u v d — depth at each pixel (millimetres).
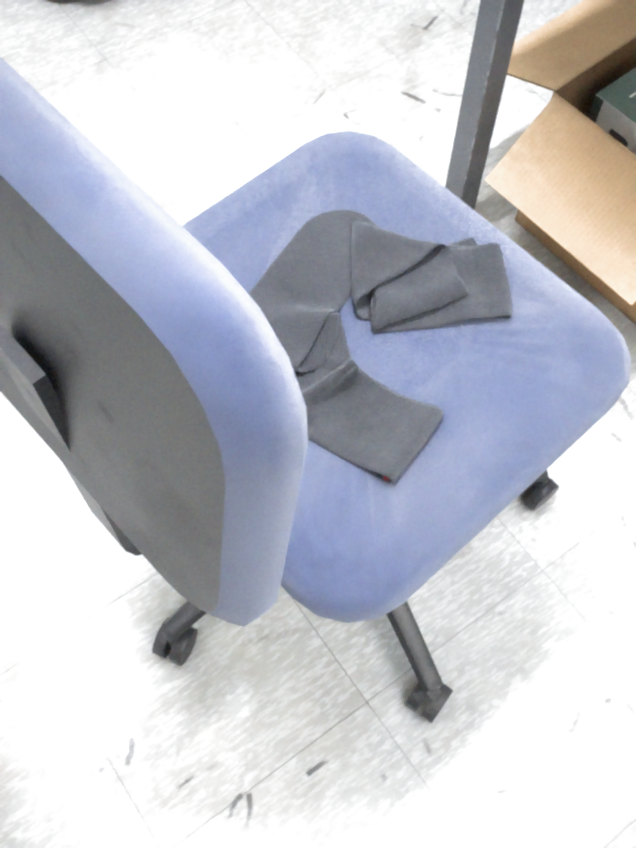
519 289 909
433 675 1101
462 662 1196
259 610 551
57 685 1172
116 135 1610
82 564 1247
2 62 458
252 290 901
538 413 845
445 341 883
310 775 1129
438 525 793
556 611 1230
